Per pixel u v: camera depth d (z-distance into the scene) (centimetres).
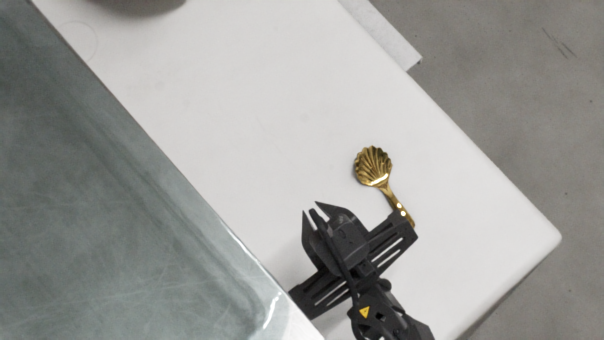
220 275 63.6
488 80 234.8
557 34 237.5
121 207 64.9
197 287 63.4
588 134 231.1
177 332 62.7
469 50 236.8
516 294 221.8
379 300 111.8
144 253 64.1
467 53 236.6
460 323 135.6
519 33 237.7
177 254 64.0
